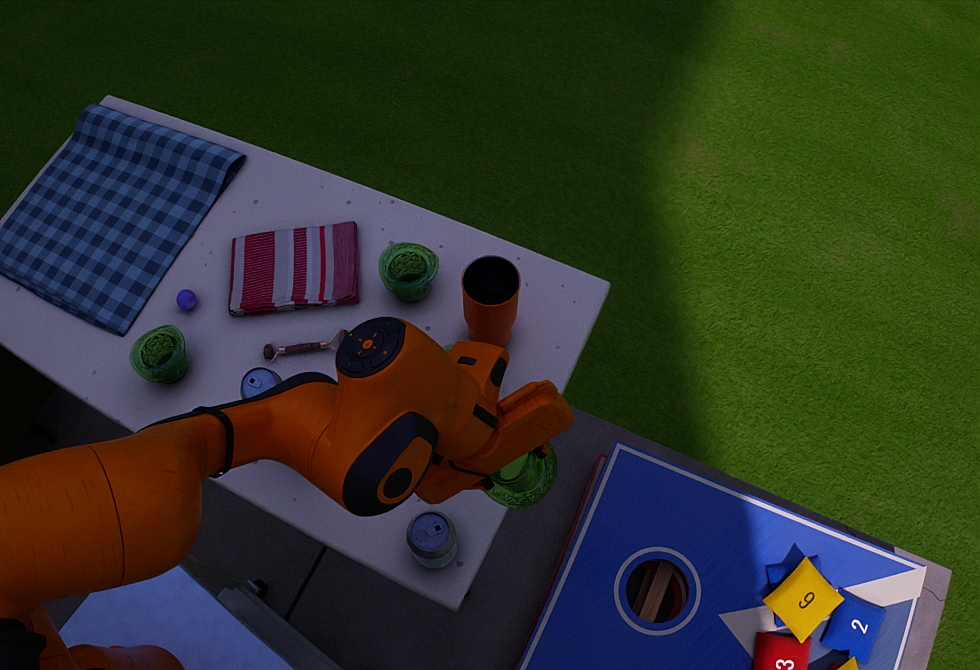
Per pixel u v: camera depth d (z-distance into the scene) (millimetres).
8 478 423
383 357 617
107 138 1401
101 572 446
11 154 2524
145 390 1162
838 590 1526
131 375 1175
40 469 439
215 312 1227
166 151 1366
